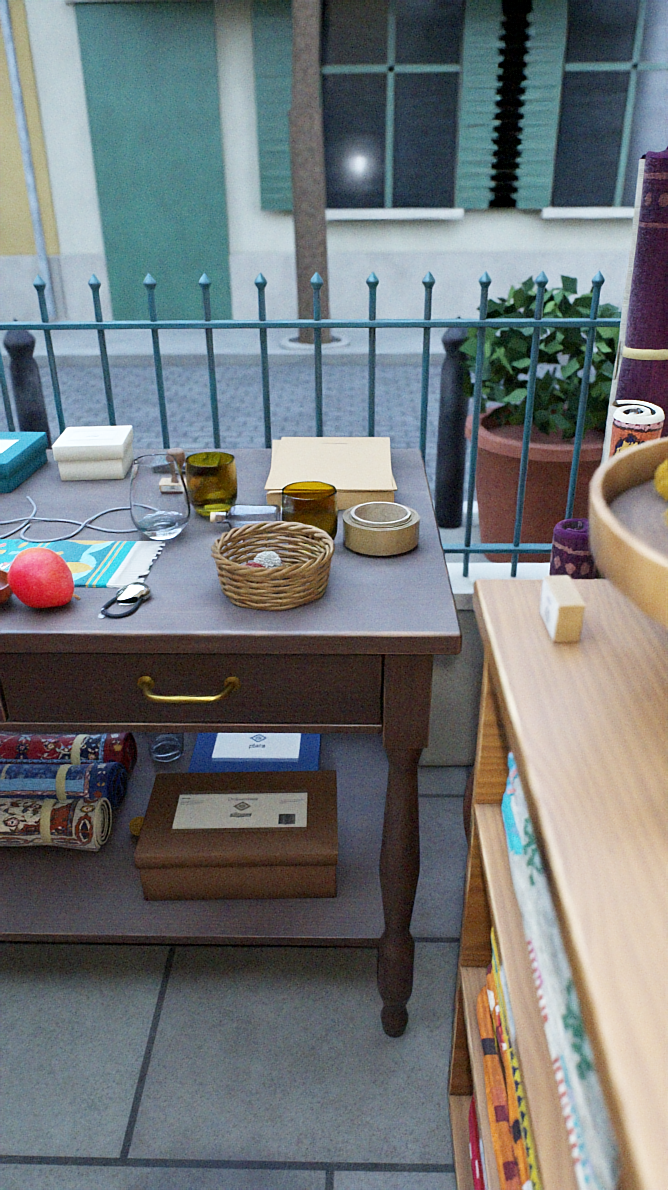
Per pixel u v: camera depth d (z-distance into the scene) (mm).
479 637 1826
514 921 799
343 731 1088
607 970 435
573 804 548
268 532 1244
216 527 1263
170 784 1494
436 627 984
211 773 1520
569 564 1221
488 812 934
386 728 1072
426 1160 1200
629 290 1432
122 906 1380
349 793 1625
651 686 671
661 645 728
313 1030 1385
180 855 1340
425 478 1454
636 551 520
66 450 1429
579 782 568
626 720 631
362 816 1567
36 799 1515
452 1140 1146
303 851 1345
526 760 593
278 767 1597
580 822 533
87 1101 1281
